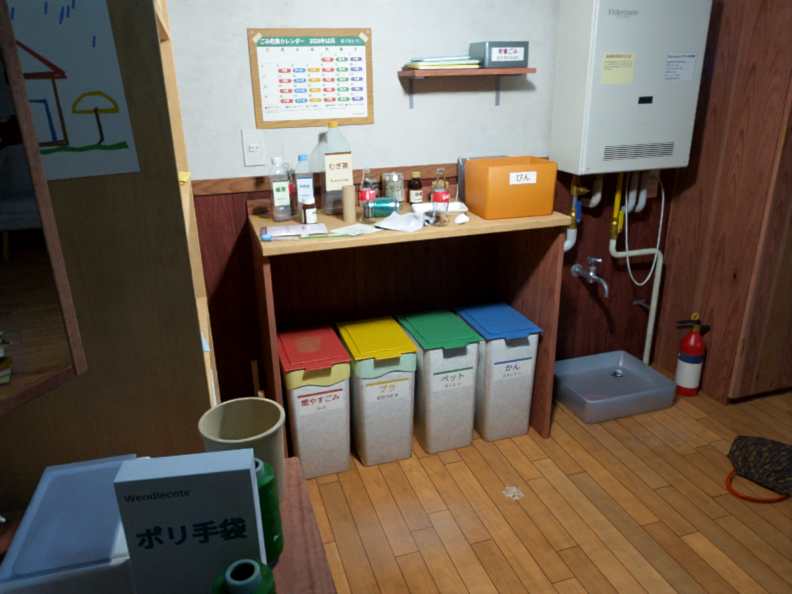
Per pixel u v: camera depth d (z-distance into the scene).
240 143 2.026
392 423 2.106
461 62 1.987
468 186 2.047
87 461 0.874
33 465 0.852
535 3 2.168
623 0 1.991
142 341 0.840
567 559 1.721
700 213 2.478
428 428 2.167
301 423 1.995
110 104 0.733
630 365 2.706
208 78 1.932
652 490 1.994
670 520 1.860
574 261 2.577
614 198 2.533
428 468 2.131
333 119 2.084
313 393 1.969
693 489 1.994
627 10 2.007
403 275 2.358
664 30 2.071
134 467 0.578
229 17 1.893
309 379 1.942
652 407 2.438
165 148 0.768
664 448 2.212
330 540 1.811
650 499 1.953
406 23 2.058
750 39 2.161
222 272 2.142
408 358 2.026
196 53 1.899
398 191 2.088
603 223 2.558
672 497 1.959
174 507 0.575
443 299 2.447
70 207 0.758
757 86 2.157
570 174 2.432
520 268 2.292
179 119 1.429
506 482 2.049
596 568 1.687
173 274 0.823
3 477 0.845
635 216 2.595
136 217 0.785
